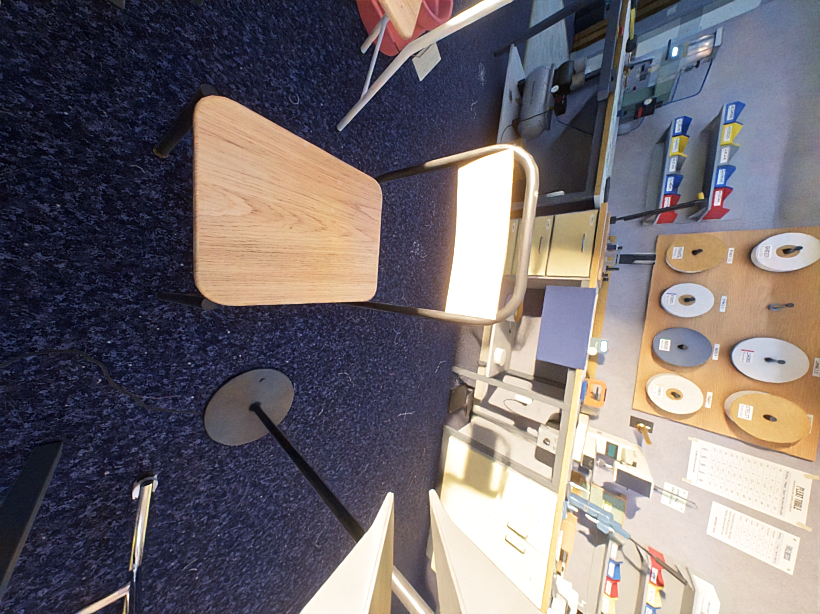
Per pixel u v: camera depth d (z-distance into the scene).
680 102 1.669
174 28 0.612
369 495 1.387
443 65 1.457
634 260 1.563
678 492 1.513
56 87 0.497
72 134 0.517
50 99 0.493
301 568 1.088
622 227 1.810
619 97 1.655
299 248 0.484
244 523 0.878
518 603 0.064
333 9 0.913
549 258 1.553
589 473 1.556
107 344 0.587
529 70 2.589
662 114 1.723
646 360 1.640
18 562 0.526
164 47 0.602
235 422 0.803
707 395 1.455
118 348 0.601
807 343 1.256
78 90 0.517
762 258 1.327
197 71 0.652
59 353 0.536
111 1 0.528
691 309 1.479
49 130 0.496
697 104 1.615
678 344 1.477
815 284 1.257
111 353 0.593
